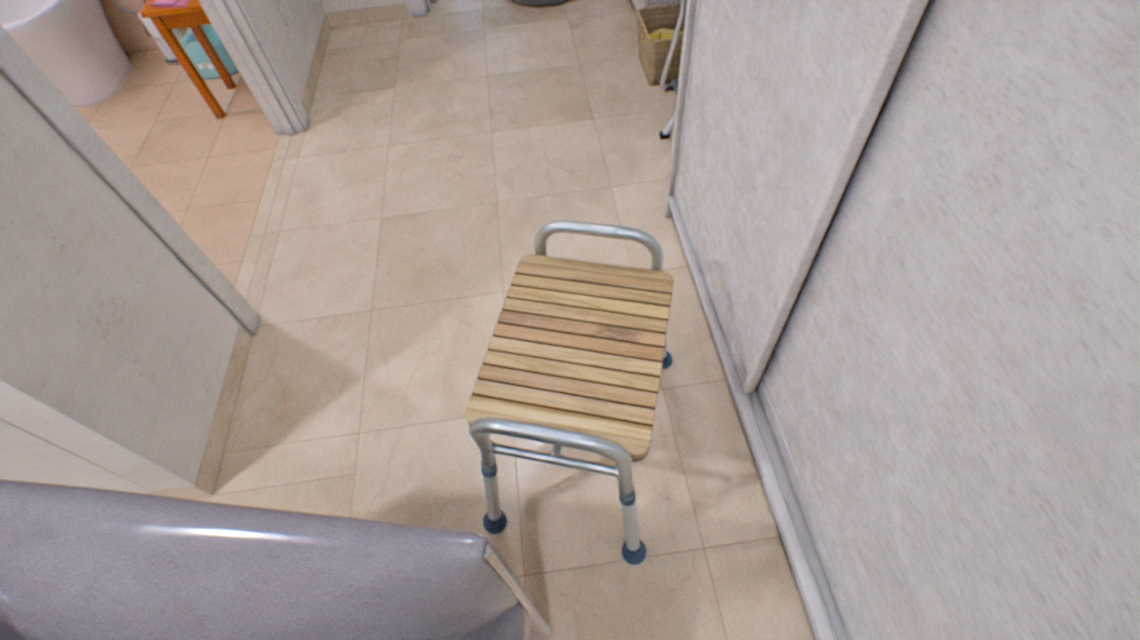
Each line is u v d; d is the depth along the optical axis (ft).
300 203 6.450
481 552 1.819
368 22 8.905
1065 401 1.651
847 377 2.904
